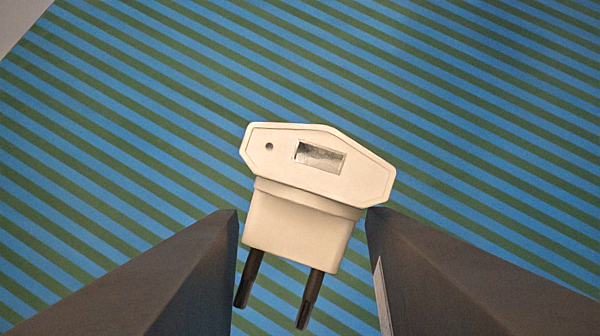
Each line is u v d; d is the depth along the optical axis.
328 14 0.489
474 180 0.428
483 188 0.425
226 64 0.471
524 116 0.448
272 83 0.463
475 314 0.059
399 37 0.478
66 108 0.458
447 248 0.087
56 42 0.483
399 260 0.100
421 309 0.084
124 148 0.444
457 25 0.482
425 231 0.103
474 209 0.419
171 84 0.465
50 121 0.454
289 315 0.392
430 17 0.486
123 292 0.064
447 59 0.469
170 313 0.061
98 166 0.438
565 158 0.433
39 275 0.406
